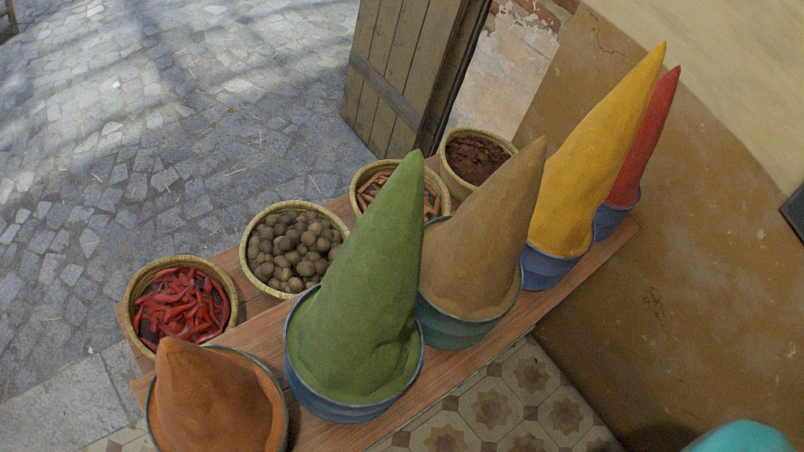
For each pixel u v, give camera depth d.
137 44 2.112
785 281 0.774
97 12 2.249
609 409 1.425
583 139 0.685
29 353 1.149
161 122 1.834
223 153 1.808
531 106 1.225
